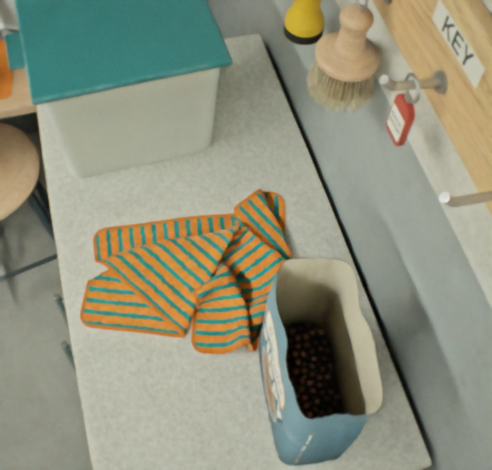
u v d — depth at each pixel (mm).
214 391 867
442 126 658
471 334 688
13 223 2048
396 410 864
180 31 912
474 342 684
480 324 664
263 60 1183
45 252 2001
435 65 608
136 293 929
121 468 810
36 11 923
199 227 993
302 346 878
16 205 1537
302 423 647
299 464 800
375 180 861
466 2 538
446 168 669
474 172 582
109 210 1005
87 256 962
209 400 860
